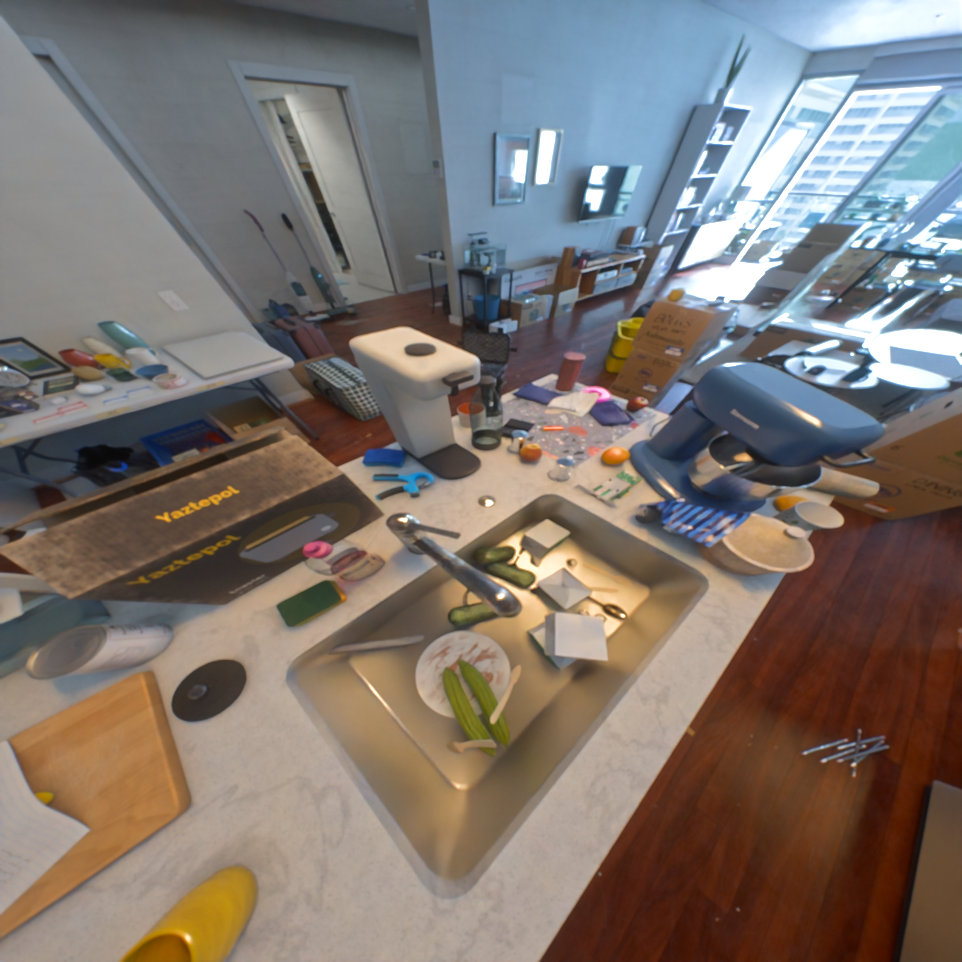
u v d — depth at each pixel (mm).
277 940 325
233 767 416
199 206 2625
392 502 735
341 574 519
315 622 546
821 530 1618
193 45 2087
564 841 372
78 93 1977
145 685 465
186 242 2758
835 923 789
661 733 442
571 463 719
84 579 362
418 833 414
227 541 445
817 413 477
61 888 336
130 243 1351
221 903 312
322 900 342
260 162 2648
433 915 336
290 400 2373
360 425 2232
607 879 835
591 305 4039
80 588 360
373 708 600
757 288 4186
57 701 466
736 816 916
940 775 978
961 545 1558
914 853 860
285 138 3650
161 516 402
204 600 516
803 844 879
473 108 2130
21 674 490
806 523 595
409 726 610
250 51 2231
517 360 2948
